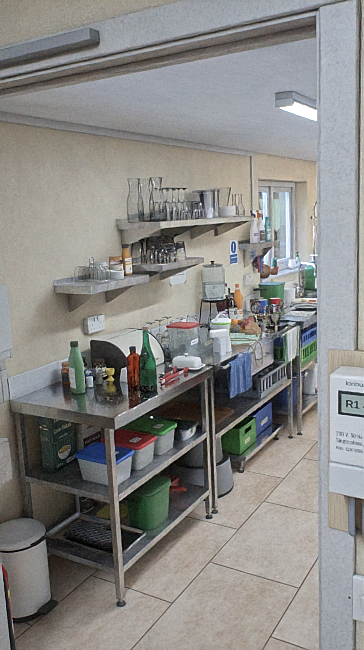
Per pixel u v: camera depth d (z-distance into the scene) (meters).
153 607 2.667
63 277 3.094
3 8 1.241
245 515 3.429
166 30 1.046
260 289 5.081
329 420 1.019
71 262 3.142
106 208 3.374
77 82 1.255
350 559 1.047
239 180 4.860
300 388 4.532
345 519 1.036
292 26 0.980
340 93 0.917
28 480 2.851
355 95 0.906
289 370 4.449
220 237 4.620
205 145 4.302
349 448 0.945
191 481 3.619
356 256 0.953
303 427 4.757
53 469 2.862
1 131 2.688
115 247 3.466
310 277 6.202
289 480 3.844
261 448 4.379
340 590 1.068
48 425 2.816
